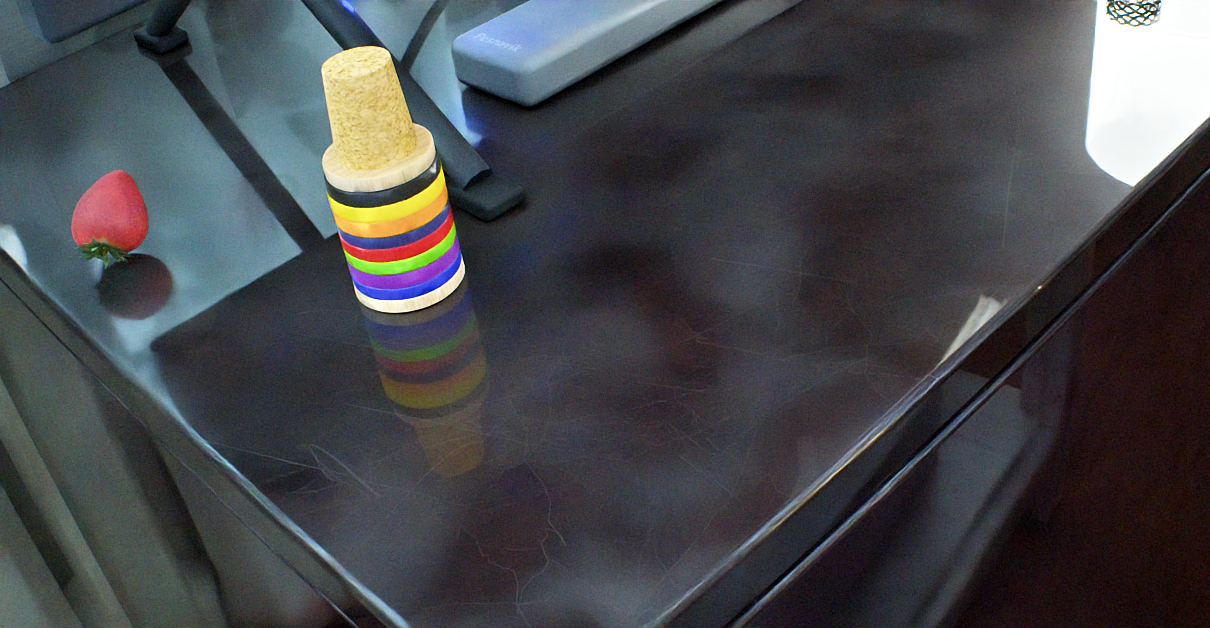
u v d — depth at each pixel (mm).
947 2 478
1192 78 414
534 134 430
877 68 441
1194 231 416
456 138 394
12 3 613
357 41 401
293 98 475
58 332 393
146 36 531
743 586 279
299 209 409
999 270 342
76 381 414
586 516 287
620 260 365
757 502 285
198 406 334
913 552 340
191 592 454
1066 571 452
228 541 353
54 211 429
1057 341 359
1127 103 405
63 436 506
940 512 343
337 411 326
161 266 392
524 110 444
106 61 530
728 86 441
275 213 409
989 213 364
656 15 468
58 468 575
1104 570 491
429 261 351
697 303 345
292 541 295
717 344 330
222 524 347
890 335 325
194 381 343
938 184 378
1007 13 466
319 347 349
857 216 370
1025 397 356
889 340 324
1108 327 386
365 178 332
